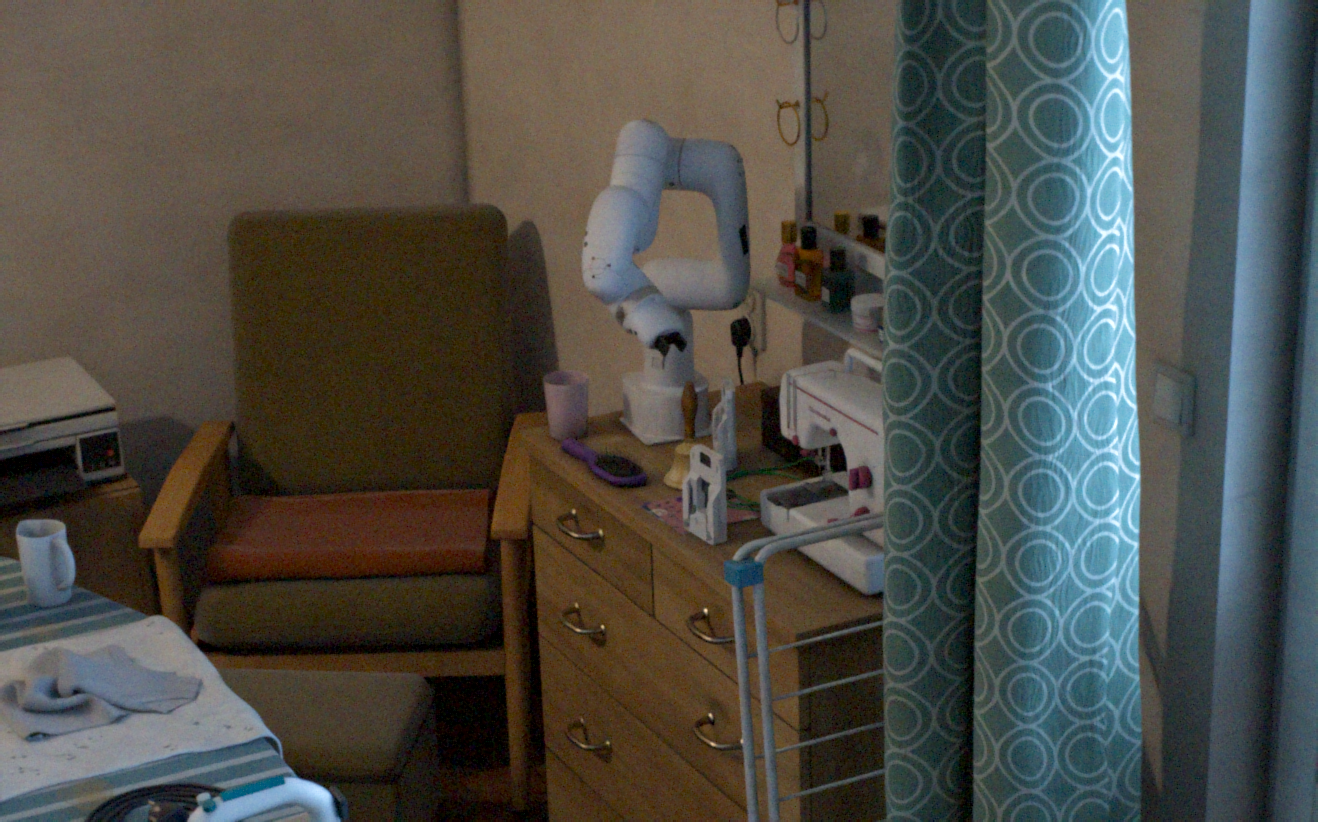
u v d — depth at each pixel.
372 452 5.288
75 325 5.346
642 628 4.122
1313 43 3.298
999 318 3.135
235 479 5.614
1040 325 3.113
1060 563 3.245
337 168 5.472
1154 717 3.742
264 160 5.398
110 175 5.270
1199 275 3.439
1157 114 3.447
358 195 5.513
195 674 3.472
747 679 3.603
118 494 5.005
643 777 4.242
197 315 5.451
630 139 4.052
